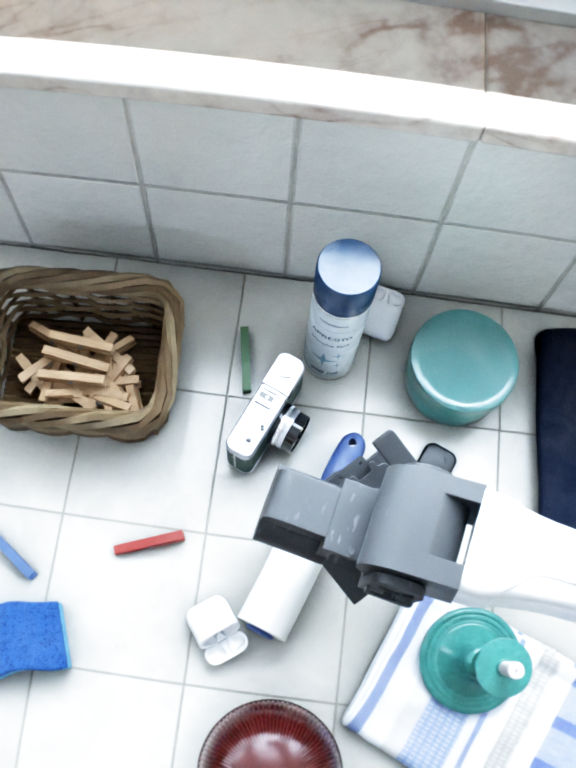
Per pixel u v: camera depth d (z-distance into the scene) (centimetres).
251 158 74.0
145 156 75.6
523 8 66.9
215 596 79.2
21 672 77.1
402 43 66.3
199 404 88.0
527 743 75.5
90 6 66.5
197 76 64.1
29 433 86.0
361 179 75.0
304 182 76.6
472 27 67.4
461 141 68.1
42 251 93.9
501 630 77.7
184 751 75.2
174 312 81.3
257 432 80.2
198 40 65.5
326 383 89.5
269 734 65.8
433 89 64.7
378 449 68.5
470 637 76.3
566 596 46.1
